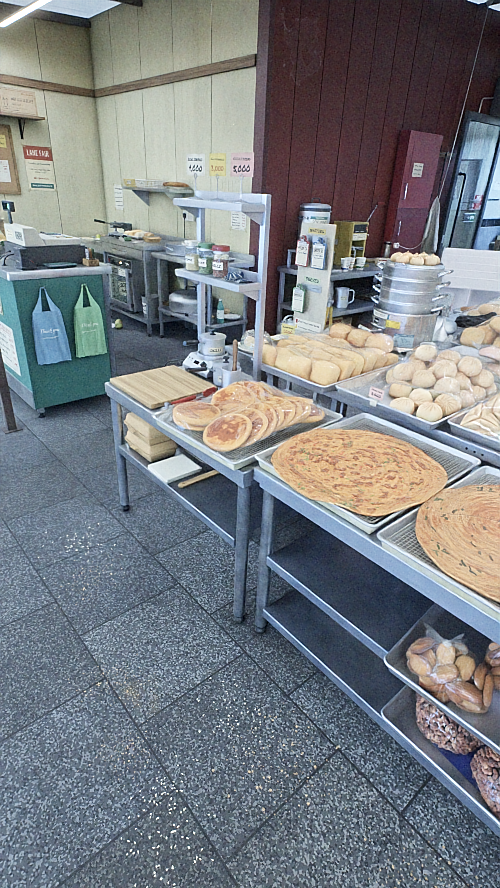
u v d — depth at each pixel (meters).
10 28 4.783
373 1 3.980
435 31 4.546
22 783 1.250
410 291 2.190
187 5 4.031
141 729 1.380
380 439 1.525
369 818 1.211
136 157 5.179
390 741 1.379
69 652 1.593
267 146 3.839
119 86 5.027
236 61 3.771
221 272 1.844
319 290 2.361
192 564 1.981
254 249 4.199
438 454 1.514
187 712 1.428
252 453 1.460
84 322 3.027
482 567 1.015
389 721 1.253
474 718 1.072
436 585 1.026
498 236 7.701
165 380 1.992
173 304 4.559
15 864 1.107
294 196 4.202
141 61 4.680
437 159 5.069
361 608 1.341
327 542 1.586
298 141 4.015
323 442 1.492
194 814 1.202
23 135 5.163
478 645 1.245
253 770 1.296
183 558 2.011
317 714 1.439
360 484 1.284
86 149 5.595
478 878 1.119
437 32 4.569
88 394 3.277
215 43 3.911
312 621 1.580
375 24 4.077
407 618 1.316
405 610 1.341
